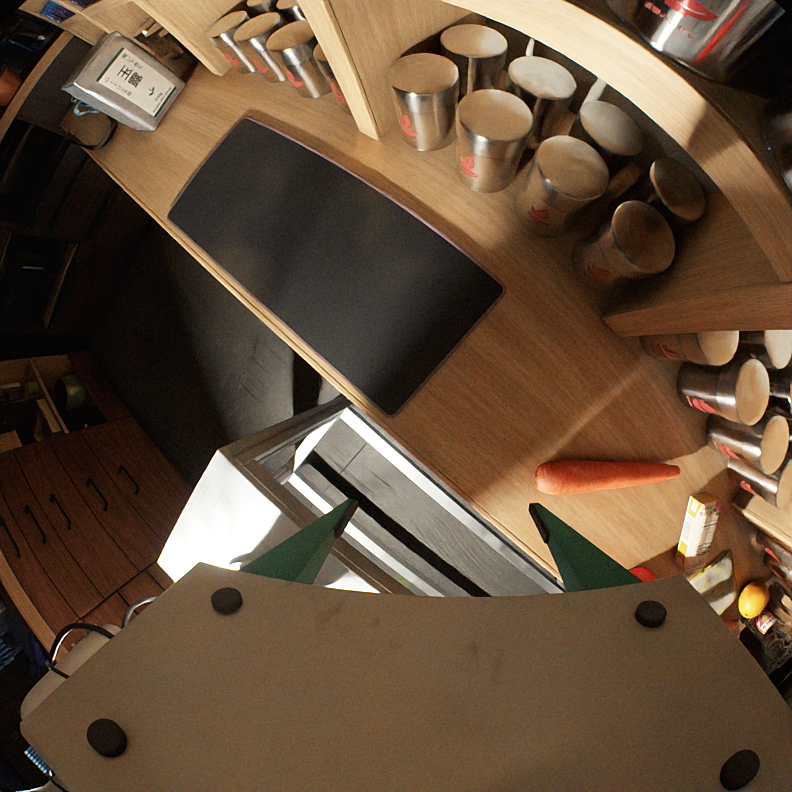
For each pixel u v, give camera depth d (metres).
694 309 0.168
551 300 0.322
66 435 0.810
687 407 0.316
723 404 0.233
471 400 0.351
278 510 0.429
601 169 0.199
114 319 1.200
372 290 0.342
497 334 0.336
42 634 0.336
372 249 0.334
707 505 0.295
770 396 0.232
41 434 0.856
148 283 1.145
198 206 0.348
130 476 0.921
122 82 0.202
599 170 0.200
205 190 0.343
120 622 0.568
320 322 0.355
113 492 0.851
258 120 0.319
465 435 0.358
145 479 1.007
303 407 1.138
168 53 0.272
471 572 1.166
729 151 0.059
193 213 0.350
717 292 0.137
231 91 0.312
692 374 0.283
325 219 0.334
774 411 0.233
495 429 0.353
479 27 0.178
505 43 0.181
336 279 0.344
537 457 0.352
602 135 0.191
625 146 0.189
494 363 0.342
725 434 0.275
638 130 0.182
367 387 0.360
